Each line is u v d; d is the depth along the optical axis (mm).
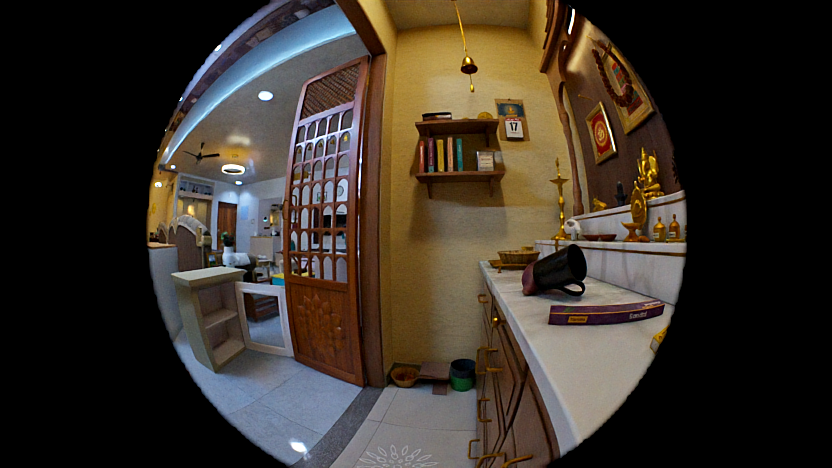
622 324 213
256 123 3011
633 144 505
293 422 684
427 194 1340
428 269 1322
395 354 1339
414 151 1365
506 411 310
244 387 809
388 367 1244
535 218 1215
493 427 376
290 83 2215
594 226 734
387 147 1316
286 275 1332
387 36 1208
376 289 1165
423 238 1335
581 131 926
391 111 1377
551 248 940
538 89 1221
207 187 5572
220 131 2850
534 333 267
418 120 1369
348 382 1160
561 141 1189
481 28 1306
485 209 1273
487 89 1290
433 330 1301
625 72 319
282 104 2660
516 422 242
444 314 1293
